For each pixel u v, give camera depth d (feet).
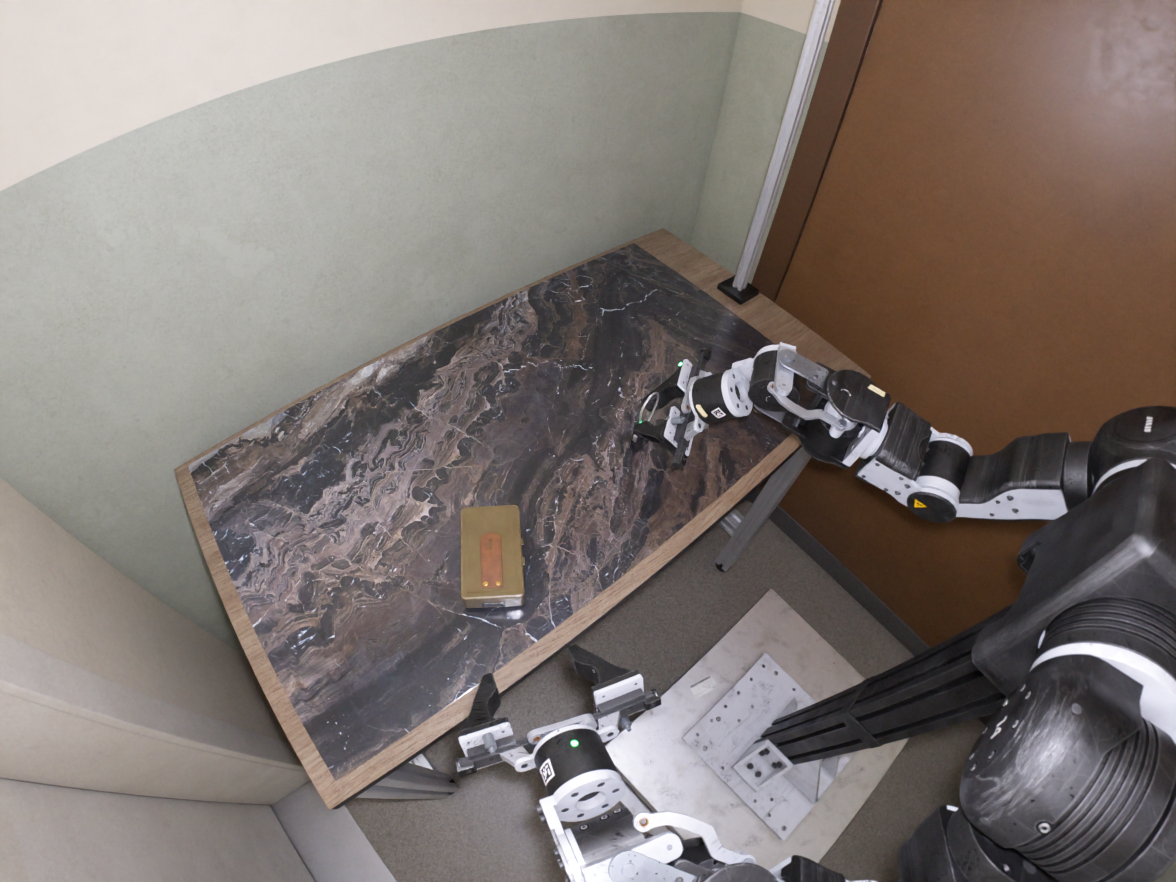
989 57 1.954
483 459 2.403
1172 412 1.000
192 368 2.190
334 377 2.863
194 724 2.226
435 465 2.368
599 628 4.610
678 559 5.046
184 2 1.244
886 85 2.462
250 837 2.810
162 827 2.057
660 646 4.532
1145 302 1.904
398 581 2.036
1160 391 2.000
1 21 0.916
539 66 2.357
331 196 2.152
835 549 4.778
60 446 1.879
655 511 2.294
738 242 4.004
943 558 3.769
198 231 1.826
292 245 2.178
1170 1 1.227
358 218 2.323
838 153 2.943
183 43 1.333
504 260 3.165
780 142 2.445
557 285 3.163
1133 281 1.915
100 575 2.259
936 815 0.834
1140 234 1.793
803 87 2.171
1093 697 0.606
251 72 1.562
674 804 2.487
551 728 1.280
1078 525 0.969
